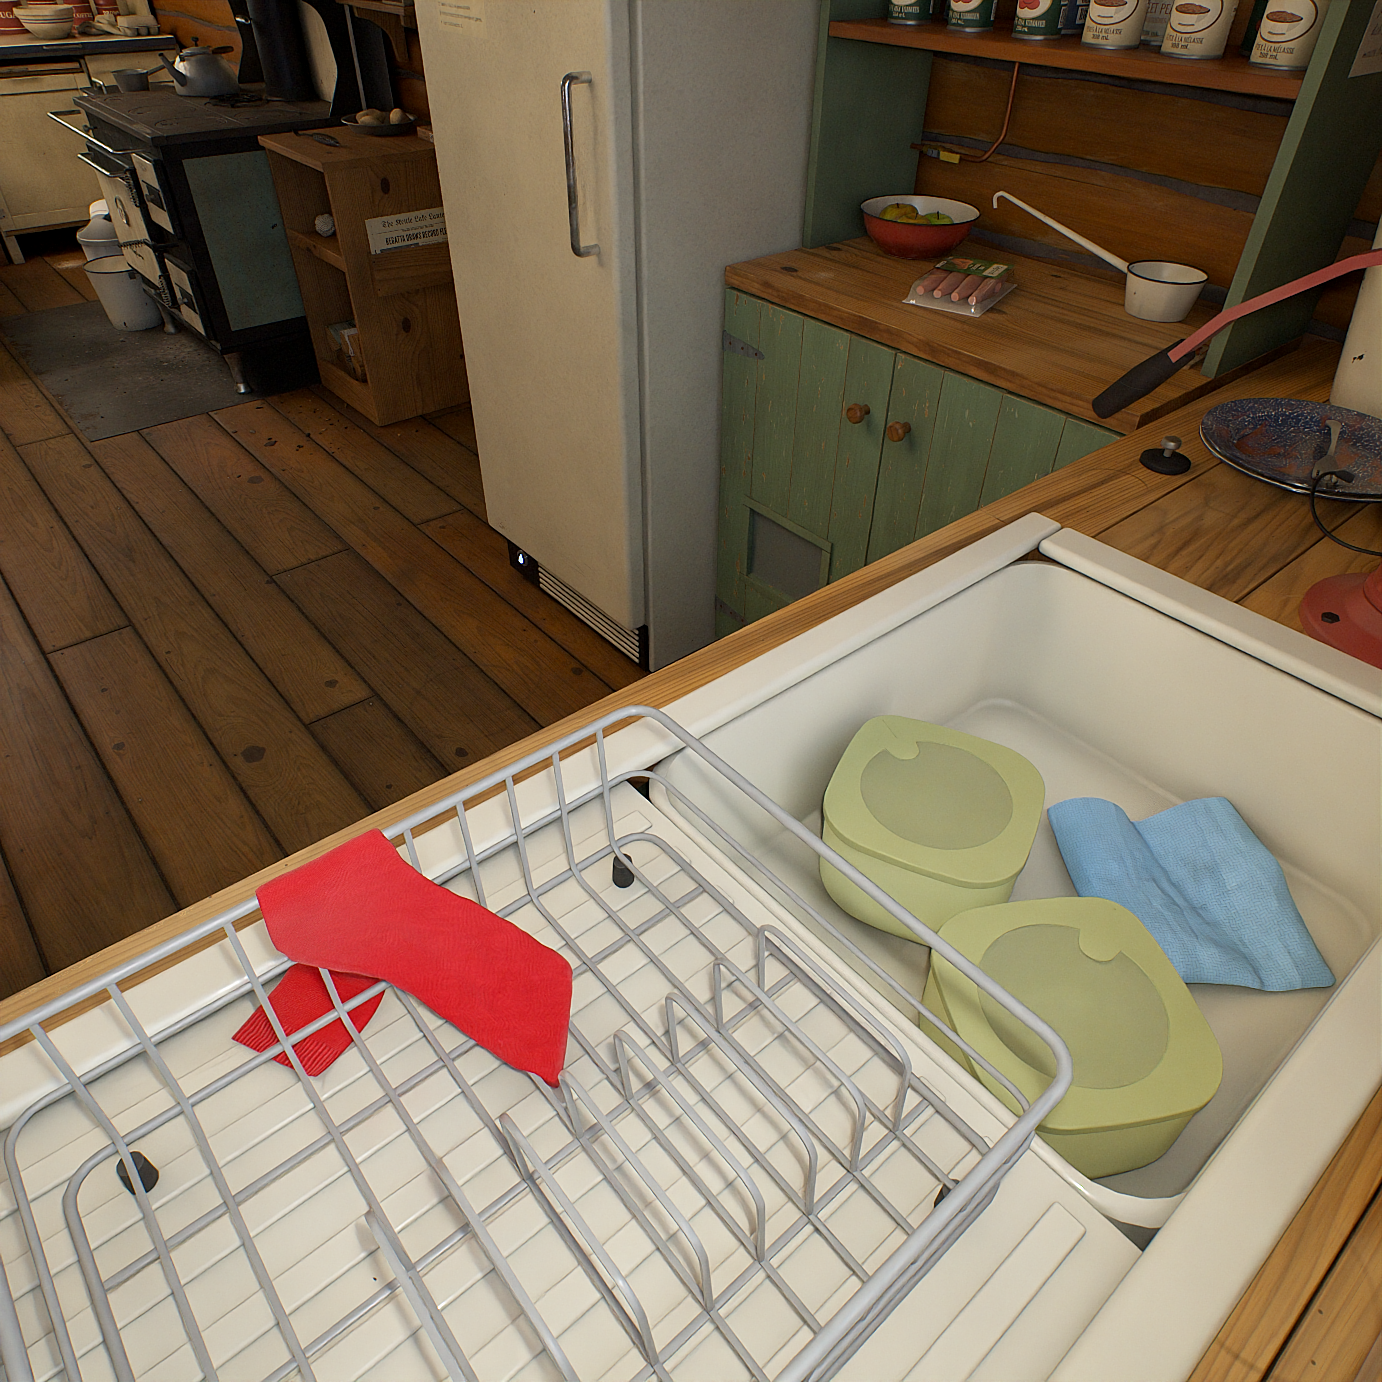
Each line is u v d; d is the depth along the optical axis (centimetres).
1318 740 79.6
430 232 294.6
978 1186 35.3
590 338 169.5
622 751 69.0
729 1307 43.1
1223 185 144.4
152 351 364.2
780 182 169.0
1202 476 107.1
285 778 191.8
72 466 292.4
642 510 187.8
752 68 153.9
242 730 202.4
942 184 179.2
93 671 216.7
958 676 96.4
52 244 469.9
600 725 54.5
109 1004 52.8
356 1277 44.0
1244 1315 43.5
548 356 182.7
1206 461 110.0
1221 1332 43.0
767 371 167.5
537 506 211.5
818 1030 54.0
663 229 158.0
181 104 321.6
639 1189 47.2
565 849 63.9
